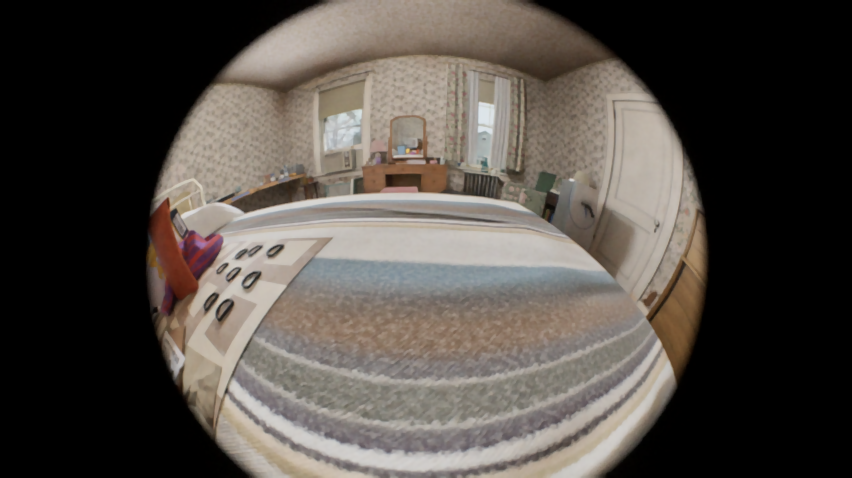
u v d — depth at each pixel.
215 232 0.322
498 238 0.230
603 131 0.688
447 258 0.180
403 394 0.067
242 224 0.339
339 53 0.760
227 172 0.868
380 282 0.143
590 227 0.903
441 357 0.087
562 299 0.123
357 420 0.051
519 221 0.303
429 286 0.141
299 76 0.917
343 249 0.190
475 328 0.105
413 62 1.225
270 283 0.125
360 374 0.074
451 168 2.238
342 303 0.119
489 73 1.219
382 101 1.636
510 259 0.182
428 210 0.334
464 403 0.063
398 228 0.247
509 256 0.188
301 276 0.142
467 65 1.121
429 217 0.295
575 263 0.181
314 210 0.360
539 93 1.311
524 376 0.072
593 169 1.062
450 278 0.151
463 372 0.079
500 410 0.057
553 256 0.190
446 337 0.099
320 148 1.993
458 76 1.285
